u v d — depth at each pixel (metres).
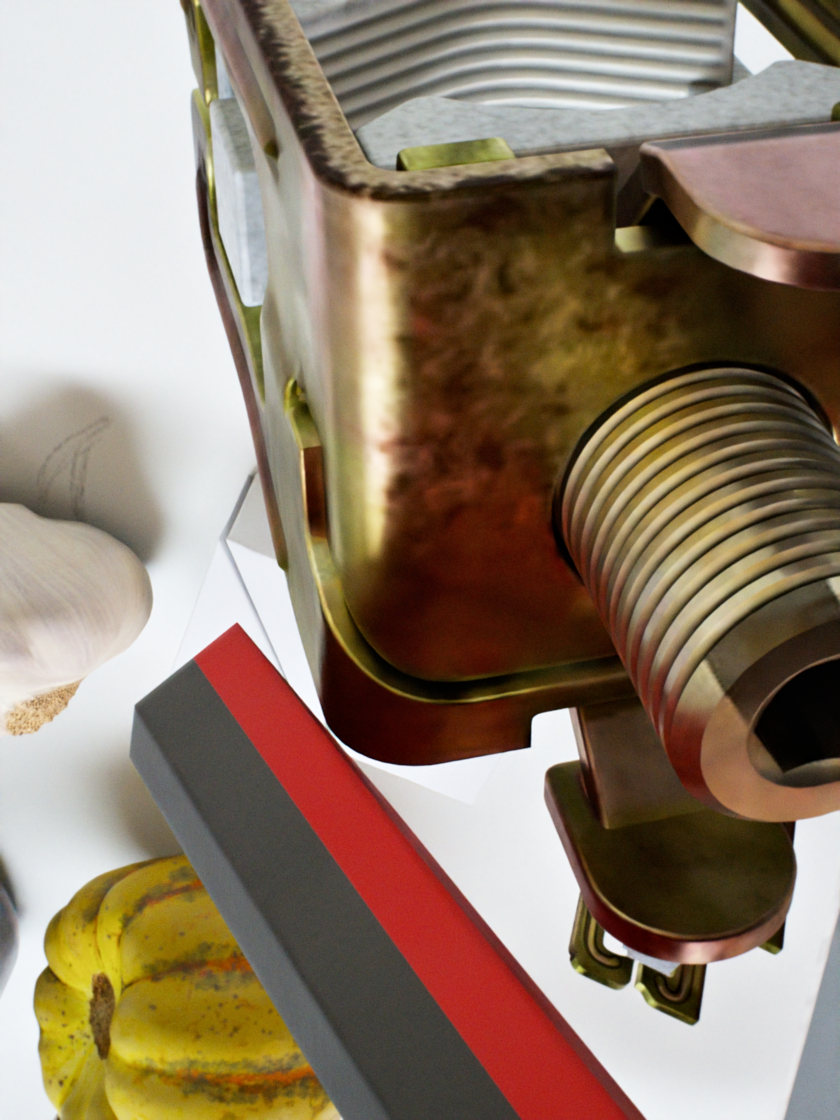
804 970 0.504
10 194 0.396
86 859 0.539
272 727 0.092
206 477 0.435
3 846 0.544
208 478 0.435
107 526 0.452
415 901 0.078
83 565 0.422
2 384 0.430
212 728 0.095
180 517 0.445
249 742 0.093
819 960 0.501
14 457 0.444
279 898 0.083
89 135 0.382
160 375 0.419
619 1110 0.065
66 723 0.502
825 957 0.501
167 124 0.377
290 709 0.093
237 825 0.088
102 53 0.369
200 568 0.454
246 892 0.085
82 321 0.414
